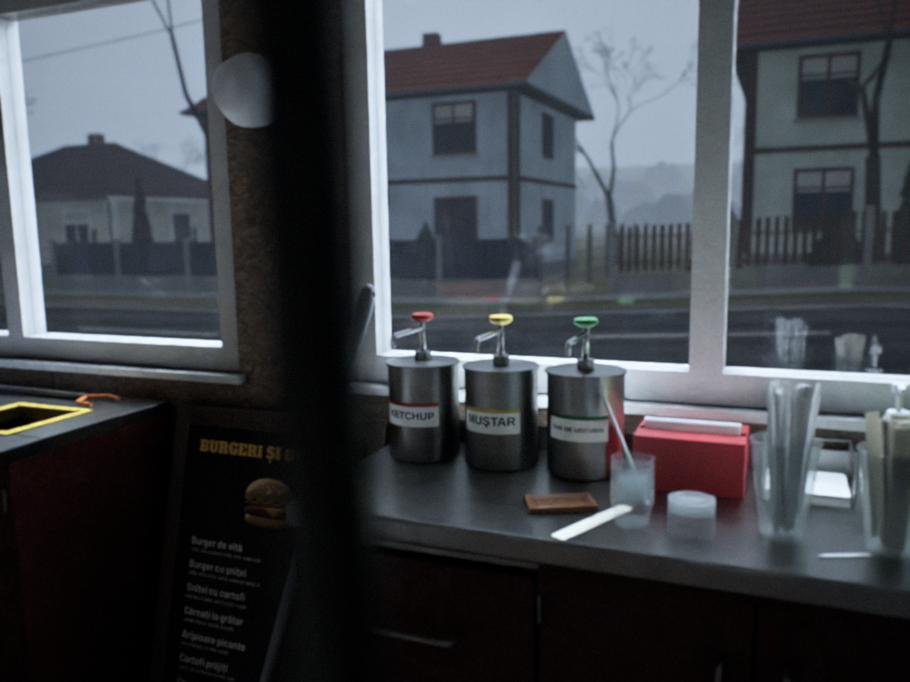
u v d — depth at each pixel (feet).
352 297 0.598
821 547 3.547
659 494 4.268
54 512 5.373
